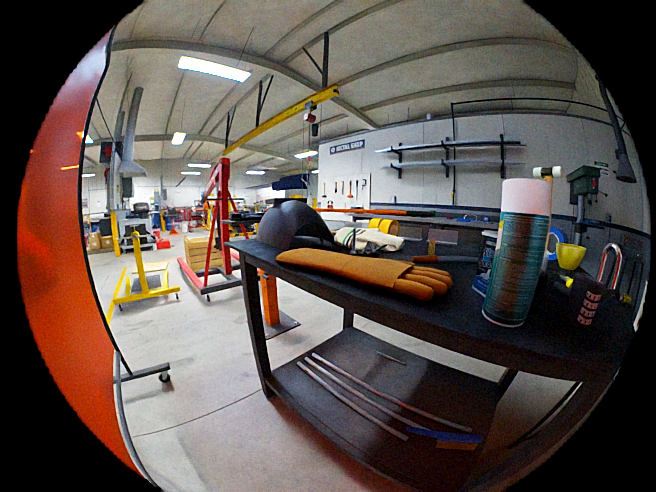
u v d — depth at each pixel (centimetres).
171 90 374.2
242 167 1482.5
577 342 12.1
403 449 44.2
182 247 425.4
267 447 56.0
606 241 112.7
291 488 37.2
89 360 30.3
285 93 501.4
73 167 37.7
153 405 60.2
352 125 709.6
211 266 273.7
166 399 67.4
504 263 19.3
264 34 256.6
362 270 33.0
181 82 337.5
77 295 38.1
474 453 34.9
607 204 107.1
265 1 166.5
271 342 132.7
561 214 155.5
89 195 724.6
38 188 15.0
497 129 190.6
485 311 21.8
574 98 199.0
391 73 383.5
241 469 42.3
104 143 315.4
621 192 86.0
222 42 252.0
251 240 74.8
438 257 43.8
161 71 274.6
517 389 72.3
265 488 35.2
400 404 63.9
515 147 180.9
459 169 235.1
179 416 60.2
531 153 168.9
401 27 232.2
